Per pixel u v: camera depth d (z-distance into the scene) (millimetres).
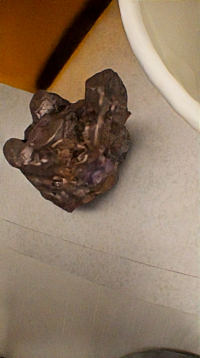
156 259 199
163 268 195
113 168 207
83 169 189
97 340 216
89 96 168
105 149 183
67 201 203
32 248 267
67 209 211
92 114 175
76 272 235
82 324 226
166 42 56
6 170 304
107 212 227
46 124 171
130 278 207
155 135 211
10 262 284
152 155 211
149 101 218
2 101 326
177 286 186
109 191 228
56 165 182
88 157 184
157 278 195
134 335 199
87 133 178
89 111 175
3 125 318
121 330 205
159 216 202
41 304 254
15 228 284
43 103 183
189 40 72
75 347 227
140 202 212
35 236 266
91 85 164
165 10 59
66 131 169
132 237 212
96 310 220
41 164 178
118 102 169
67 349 231
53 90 279
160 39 53
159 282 194
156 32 52
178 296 185
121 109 177
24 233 275
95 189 204
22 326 265
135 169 218
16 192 290
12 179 296
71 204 208
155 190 206
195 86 70
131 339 200
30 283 265
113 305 213
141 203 211
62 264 244
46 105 183
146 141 215
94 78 166
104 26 253
